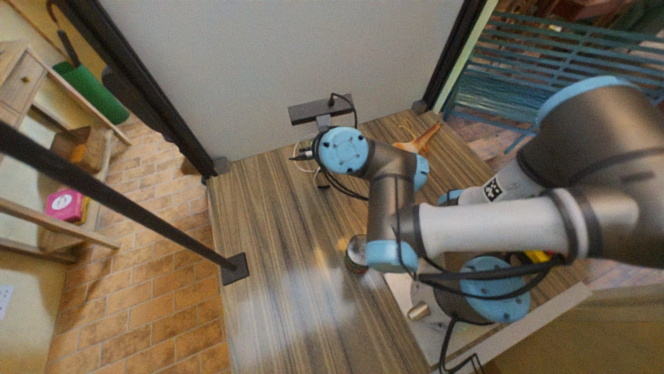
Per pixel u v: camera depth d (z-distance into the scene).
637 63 2.545
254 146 0.700
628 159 0.174
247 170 0.698
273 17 0.447
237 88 0.532
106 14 0.349
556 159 0.231
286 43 0.495
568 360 0.727
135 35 0.388
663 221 0.149
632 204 0.163
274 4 0.430
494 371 1.062
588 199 0.177
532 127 1.553
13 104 1.037
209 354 1.092
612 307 0.574
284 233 0.587
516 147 1.840
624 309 0.551
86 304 1.207
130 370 1.058
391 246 0.242
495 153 1.803
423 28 0.601
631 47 1.317
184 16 0.393
